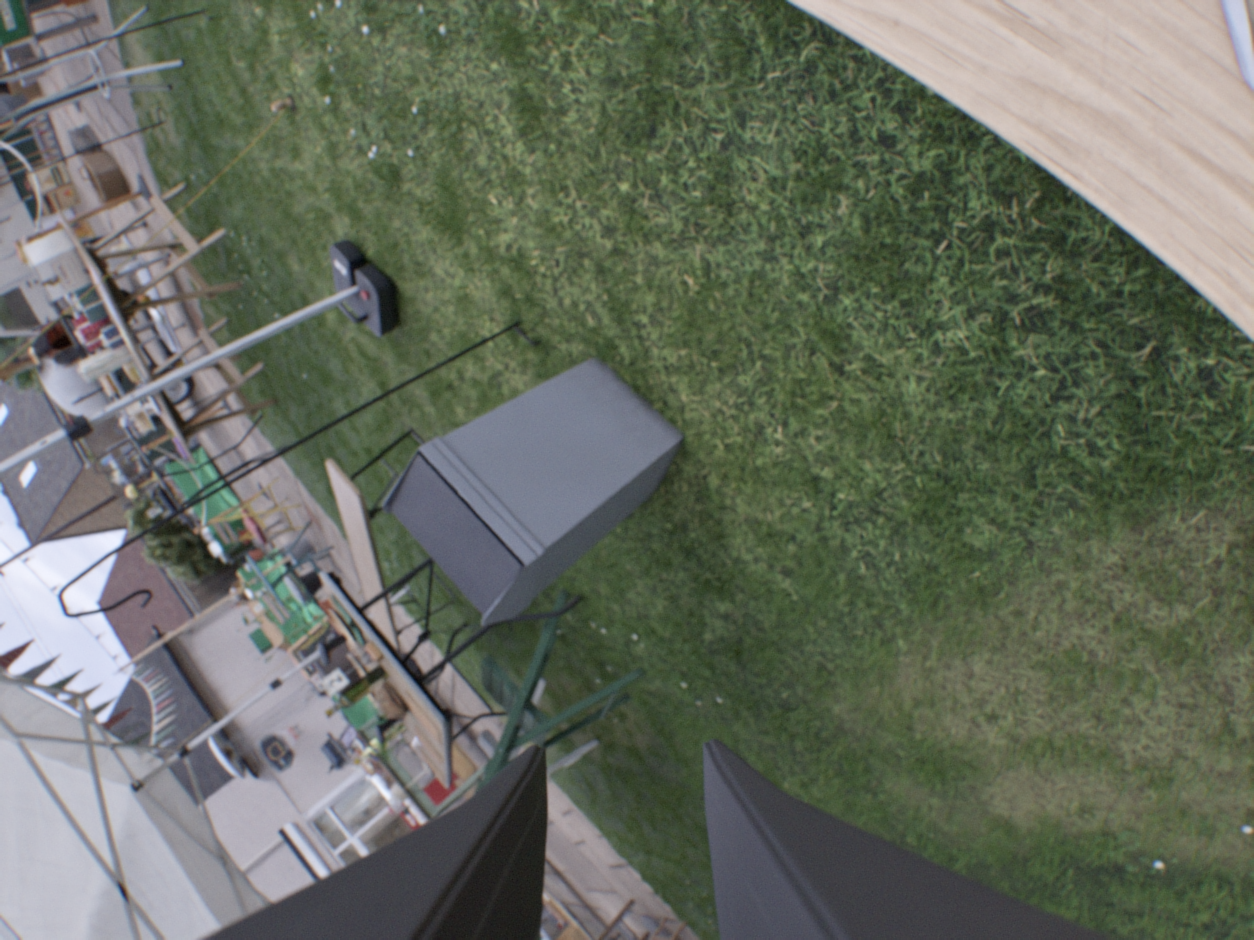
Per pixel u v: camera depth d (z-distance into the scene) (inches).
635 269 58.37
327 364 137.36
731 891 3.32
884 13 13.87
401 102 68.88
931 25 13.33
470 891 2.47
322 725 484.52
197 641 493.62
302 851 398.19
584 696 132.67
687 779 117.81
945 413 44.43
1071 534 42.03
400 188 78.75
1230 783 41.08
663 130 48.01
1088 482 39.35
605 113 50.85
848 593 61.18
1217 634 37.34
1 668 95.43
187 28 99.11
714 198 48.33
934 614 54.59
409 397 113.46
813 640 69.24
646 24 43.72
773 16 37.44
